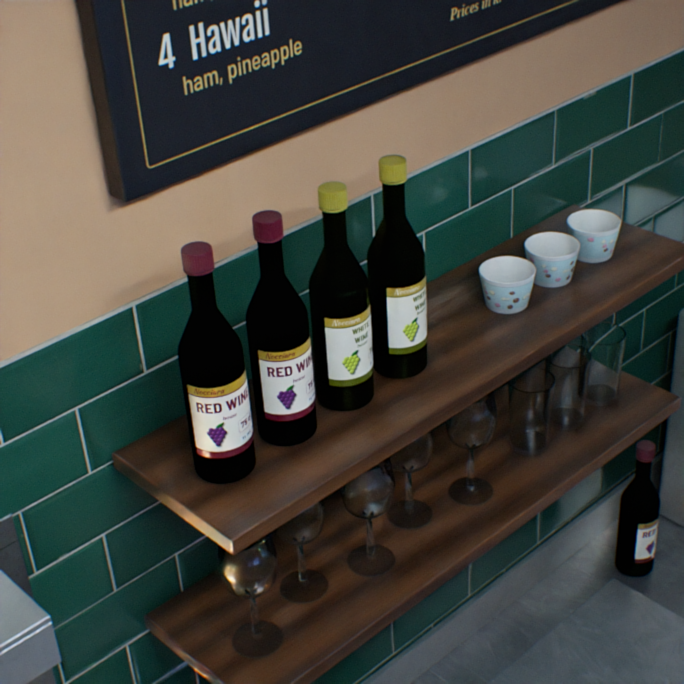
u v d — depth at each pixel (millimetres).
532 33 1733
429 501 1835
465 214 1840
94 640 1624
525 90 1835
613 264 1843
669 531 2513
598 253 1839
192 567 1707
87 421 1477
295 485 1441
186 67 1339
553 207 1993
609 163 2061
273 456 1491
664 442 2606
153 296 1476
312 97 1485
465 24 1627
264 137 1456
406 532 1779
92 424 1484
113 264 1421
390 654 2155
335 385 1537
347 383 1534
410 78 1593
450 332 1707
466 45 1644
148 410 1539
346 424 1538
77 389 1447
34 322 1374
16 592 1390
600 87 1960
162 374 1533
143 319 1478
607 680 2170
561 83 1890
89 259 1394
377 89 1558
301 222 1609
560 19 1765
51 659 1382
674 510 2514
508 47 1770
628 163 2101
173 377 1548
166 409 1560
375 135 1645
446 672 2229
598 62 1937
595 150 2018
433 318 1742
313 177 1594
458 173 1792
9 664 1340
